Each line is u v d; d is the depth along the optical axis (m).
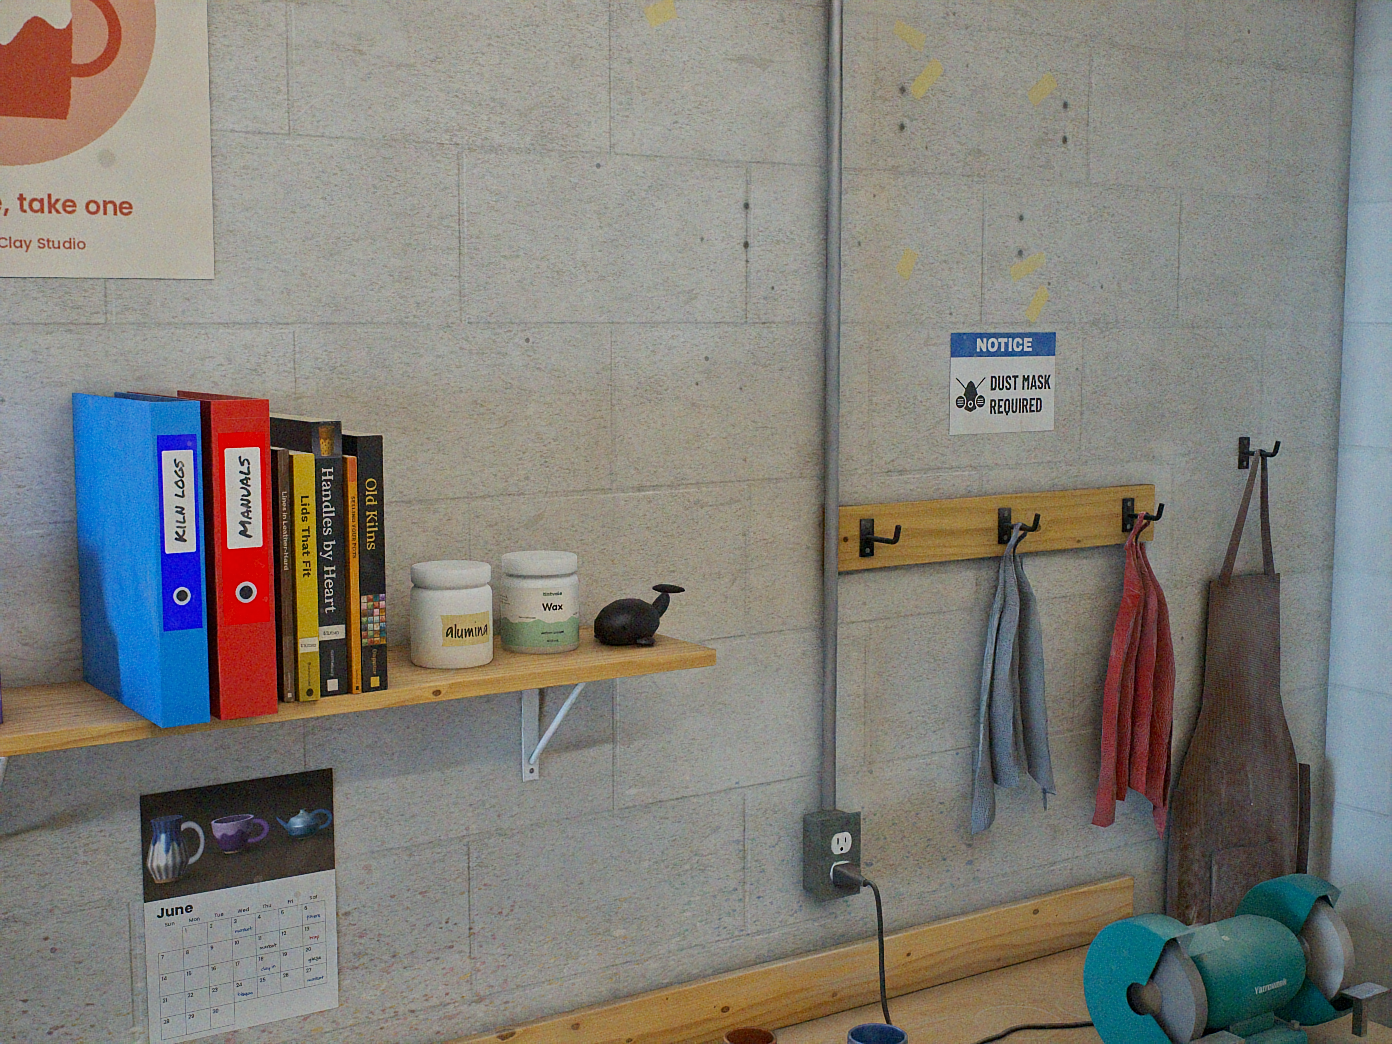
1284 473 2.873
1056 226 2.538
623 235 2.142
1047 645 2.610
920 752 2.491
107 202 1.800
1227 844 2.838
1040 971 2.584
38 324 1.776
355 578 1.752
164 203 1.832
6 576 1.782
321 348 1.944
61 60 1.762
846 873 2.340
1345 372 2.923
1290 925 2.297
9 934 1.818
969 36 2.414
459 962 2.114
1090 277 2.586
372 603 1.768
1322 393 2.907
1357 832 2.961
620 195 2.134
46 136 1.761
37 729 1.610
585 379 2.132
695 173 2.190
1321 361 2.897
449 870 2.094
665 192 2.169
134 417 1.623
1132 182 2.615
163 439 1.590
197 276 1.859
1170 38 2.630
